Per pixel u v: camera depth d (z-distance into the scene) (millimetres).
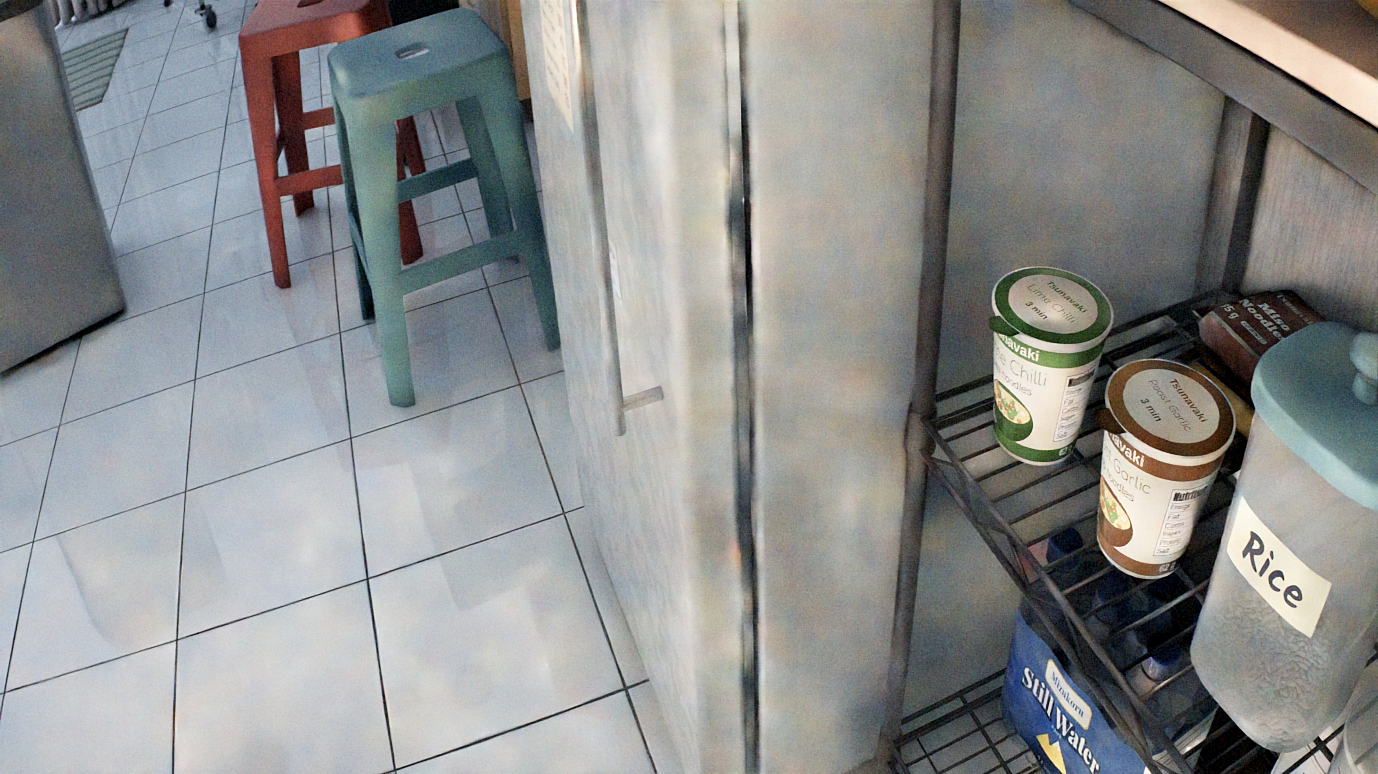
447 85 1484
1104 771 798
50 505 1530
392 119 1465
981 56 702
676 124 643
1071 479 968
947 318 805
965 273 790
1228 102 854
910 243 756
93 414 1716
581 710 1191
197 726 1191
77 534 1472
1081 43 729
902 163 720
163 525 1479
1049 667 856
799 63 654
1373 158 334
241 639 1299
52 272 1832
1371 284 729
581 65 644
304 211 2236
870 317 775
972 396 858
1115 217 827
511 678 1233
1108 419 594
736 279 729
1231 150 864
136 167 2573
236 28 3439
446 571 1376
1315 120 359
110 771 1136
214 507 1504
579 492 1476
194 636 1305
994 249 790
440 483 1512
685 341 724
